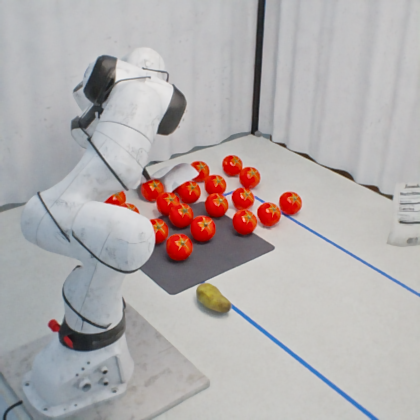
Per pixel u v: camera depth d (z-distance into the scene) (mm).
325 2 2038
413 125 1913
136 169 1194
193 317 1519
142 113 1206
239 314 1531
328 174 2174
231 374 1361
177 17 2065
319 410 1281
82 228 1122
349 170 2182
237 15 2215
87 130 1629
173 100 1325
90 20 1873
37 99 1869
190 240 1707
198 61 2192
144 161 1218
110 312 1222
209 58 2203
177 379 1323
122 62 1318
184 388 1302
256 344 1443
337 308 1559
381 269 1703
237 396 1309
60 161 1998
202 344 1439
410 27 1814
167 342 1418
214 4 2123
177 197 1901
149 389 1298
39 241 1163
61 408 1239
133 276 1653
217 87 2263
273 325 1500
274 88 2343
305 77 2192
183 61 2142
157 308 1544
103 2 1879
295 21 2161
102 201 1234
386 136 2013
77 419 1228
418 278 1672
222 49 2215
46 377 1234
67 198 1155
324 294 1605
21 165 1912
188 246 1686
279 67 2260
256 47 2283
